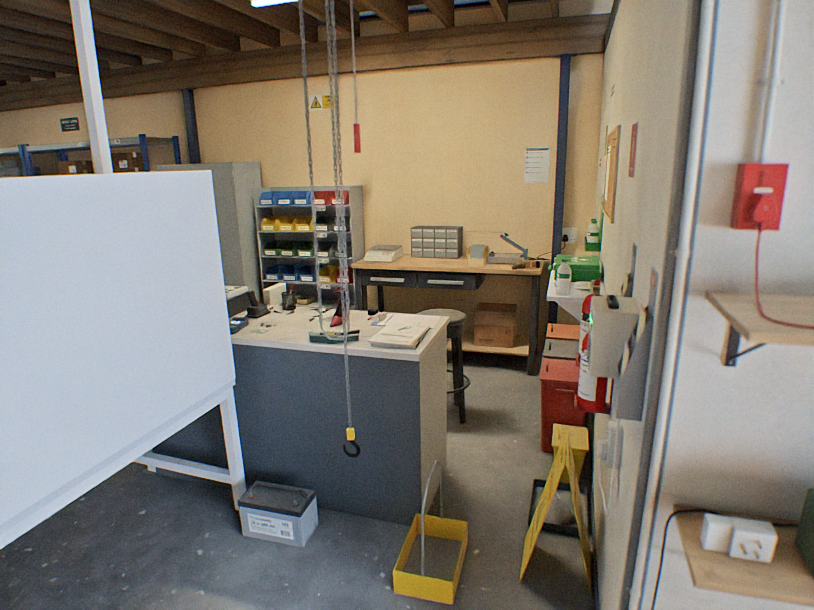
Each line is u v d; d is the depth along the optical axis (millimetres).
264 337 2497
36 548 2369
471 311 4919
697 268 1075
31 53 4591
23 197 1440
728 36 948
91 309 1685
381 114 4677
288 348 2421
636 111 1786
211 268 2244
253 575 2211
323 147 4934
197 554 2338
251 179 4937
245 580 2183
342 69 4575
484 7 4168
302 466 2619
